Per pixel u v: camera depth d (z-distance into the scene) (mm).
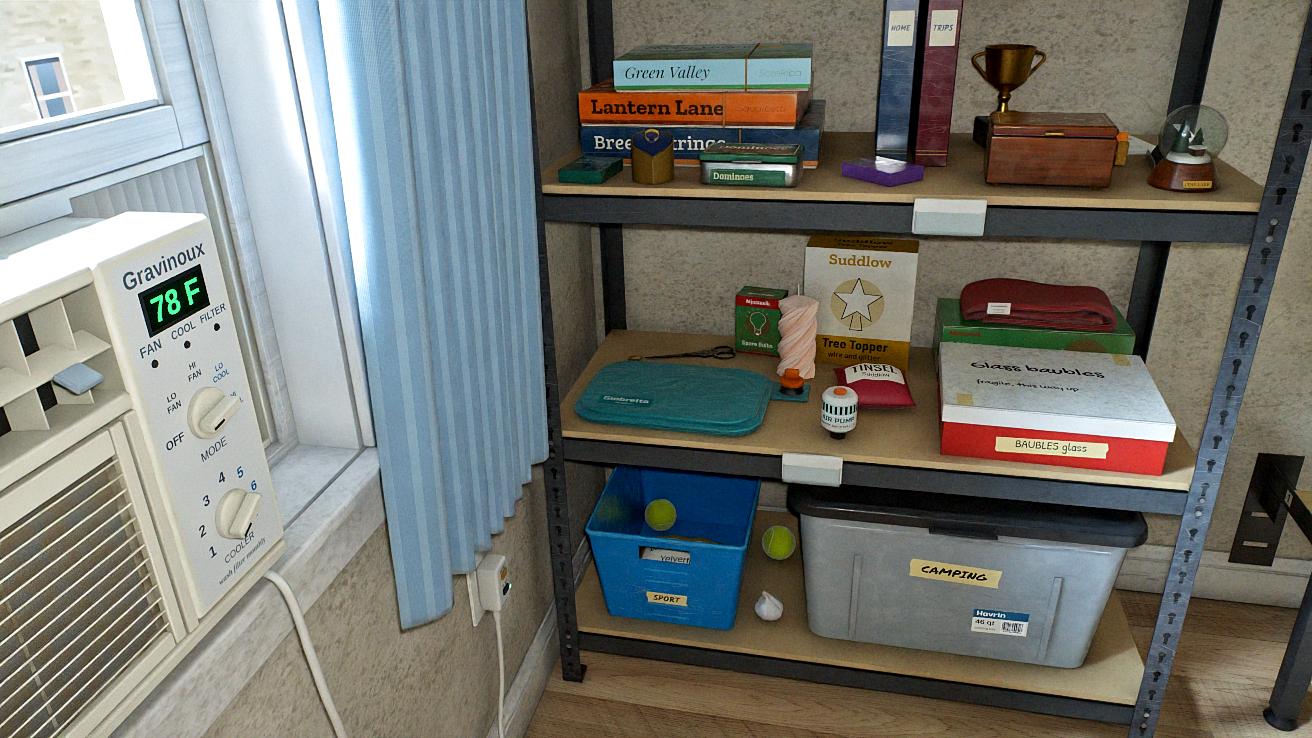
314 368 979
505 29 995
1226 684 1638
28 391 548
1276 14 1424
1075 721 1572
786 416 1494
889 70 1301
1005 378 1399
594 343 1908
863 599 1529
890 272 1569
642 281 1850
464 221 964
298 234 914
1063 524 1369
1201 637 1747
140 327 628
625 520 1790
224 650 746
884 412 1496
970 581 1460
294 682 916
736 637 1601
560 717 1618
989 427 1332
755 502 1626
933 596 1493
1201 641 1737
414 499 926
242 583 757
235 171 894
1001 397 1343
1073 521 1383
